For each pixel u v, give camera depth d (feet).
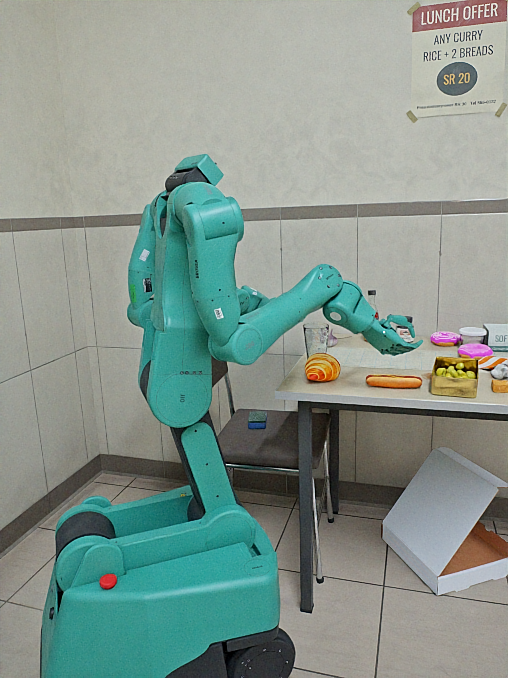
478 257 6.164
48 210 7.123
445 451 6.347
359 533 6.664
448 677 4.509
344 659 4.757
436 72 5.847
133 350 7.878
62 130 7.339
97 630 3.938
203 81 6.658
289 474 7.566
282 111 6.454
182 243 3.961
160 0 6.584
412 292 6.482
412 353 5.731
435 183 6.122
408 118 6.050
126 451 8.344
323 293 4.086
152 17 6.664
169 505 4.878
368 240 6.499
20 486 6.764
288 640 4.392
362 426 7.071
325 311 4.242
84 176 7.467
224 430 6.221
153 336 4.466
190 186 3.535
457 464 6.034
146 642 3.922
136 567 4.287
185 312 4.080
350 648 4.878
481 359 5.220
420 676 4.536
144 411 8.067
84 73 7.113
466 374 4.734
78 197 7.572
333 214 6.554
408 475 7.033
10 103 6.365
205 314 3.518
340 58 6.119
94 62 7.035
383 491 7.192
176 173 4.152
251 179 6.762
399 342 4.311
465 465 5.967
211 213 3.339
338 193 6.478
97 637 3.939
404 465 7.018
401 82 5.985
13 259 6.525
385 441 7.021
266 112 6.514
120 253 7.573
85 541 4.129
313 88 6.285
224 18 6.404
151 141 7.049
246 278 7.087
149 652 3.921
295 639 5.014
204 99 6.707
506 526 6.656
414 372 5.074
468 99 5.814
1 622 5.351
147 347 4.469
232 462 5.682
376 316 6.227
